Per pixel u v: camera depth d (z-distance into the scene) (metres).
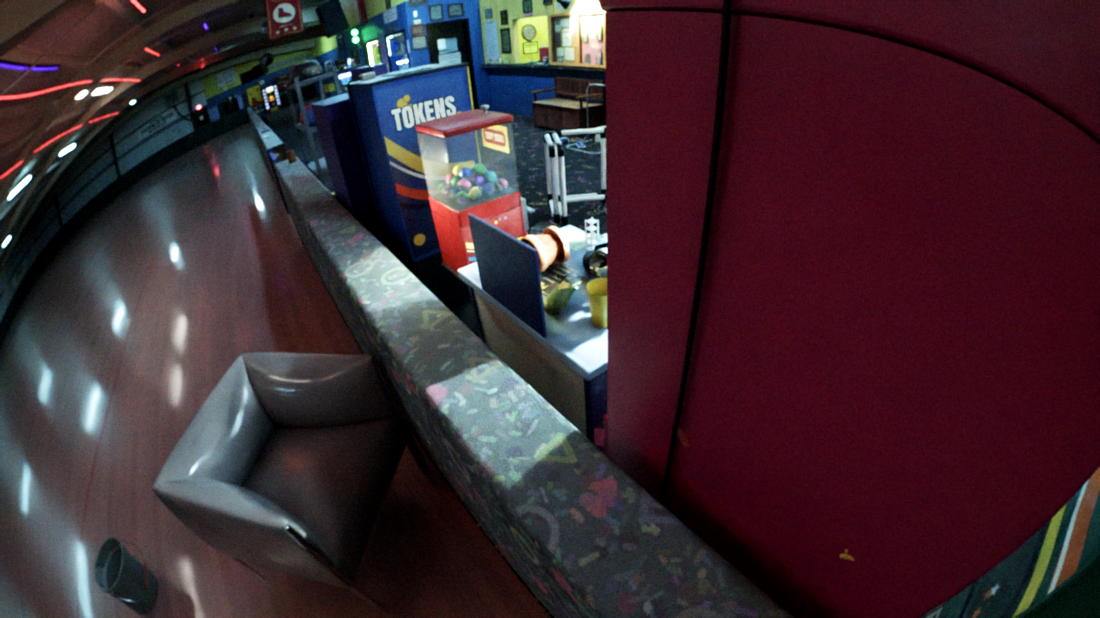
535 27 6.766
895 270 0.371
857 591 0.607
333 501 1.264
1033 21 0.130
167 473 1.015
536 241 1.324
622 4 0.438
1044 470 0.299
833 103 0.336
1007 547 0.358
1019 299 0.277
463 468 1.036
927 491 0.438
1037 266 0.251
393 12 6.409
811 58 0.326
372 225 2.103
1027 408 0.302
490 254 1.183
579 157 5.326
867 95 0.307
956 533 0.419
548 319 1.229
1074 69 0.121
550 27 5.811
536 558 0.862
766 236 0.475
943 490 0.419
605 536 0.756
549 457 0.886
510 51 6.909
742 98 0.405
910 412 0.422
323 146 2.009
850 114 0.329
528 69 6.945
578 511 0.795
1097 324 0.212
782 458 0.624
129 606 1.076
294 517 1.104
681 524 0.774
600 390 1.184
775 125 0.395
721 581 0.684
